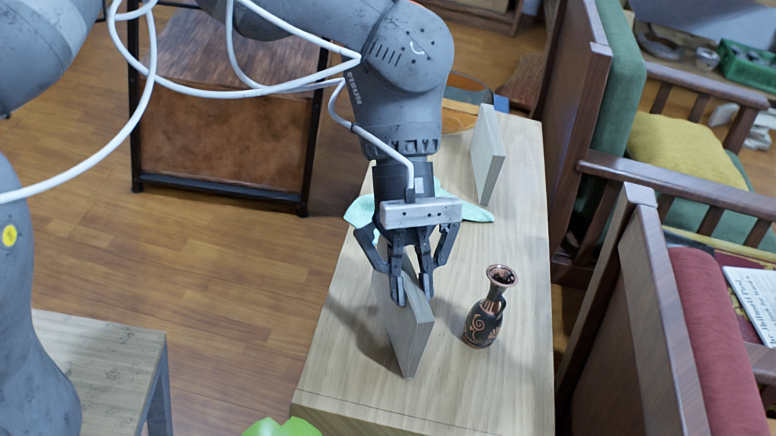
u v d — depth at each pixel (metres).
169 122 2.001
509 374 0.918
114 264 1.855
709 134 1.954
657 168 1.545
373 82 0.796
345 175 2.379
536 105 2.183
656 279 0.808
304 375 0.860
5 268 0.586
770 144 3.132
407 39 0.757
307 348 1.751
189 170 2.103
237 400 1.585
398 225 0.780
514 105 2.951
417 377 0.889
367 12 0.749
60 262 1.820
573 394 1.154
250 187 2.236
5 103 0.661
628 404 0.846
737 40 3.882
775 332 1.282
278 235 2.075
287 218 2.145
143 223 2.008
